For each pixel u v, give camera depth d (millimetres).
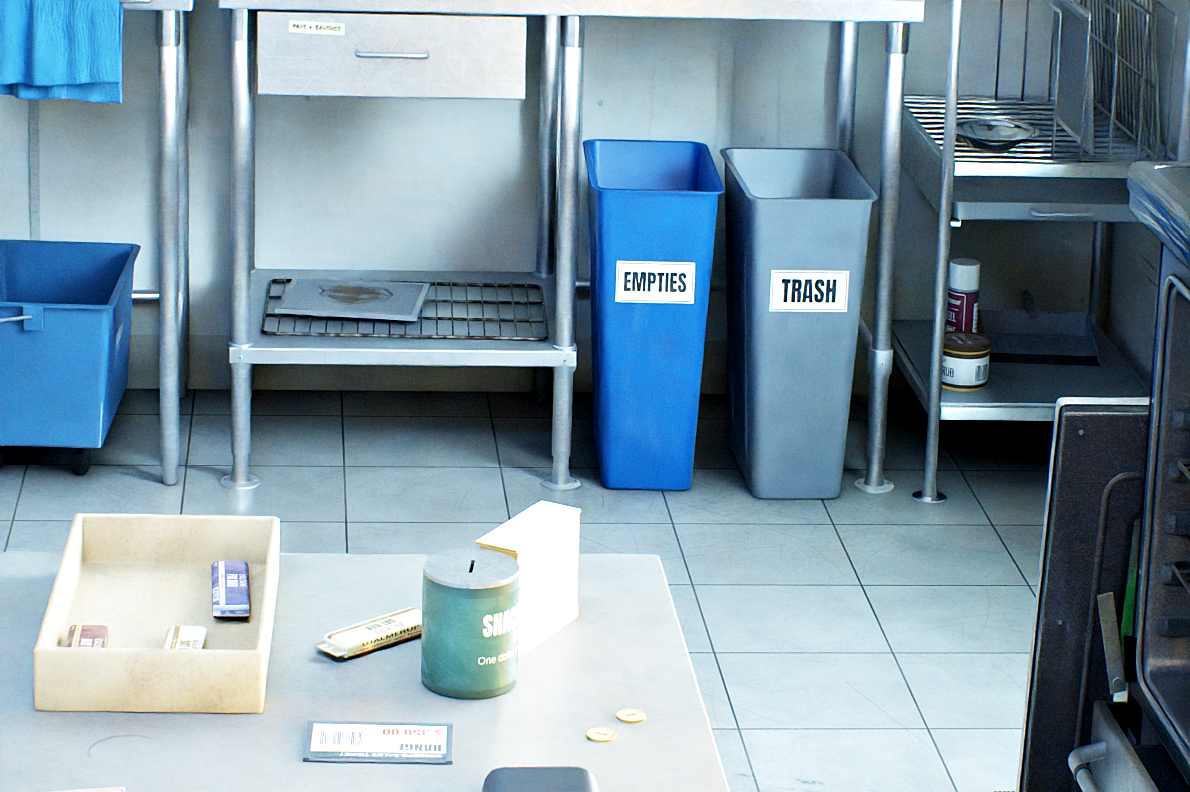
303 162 6834
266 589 2837
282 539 6058
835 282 6265
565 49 6201
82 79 6026
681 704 2766
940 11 6888
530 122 6861
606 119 6875
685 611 5780
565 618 2931
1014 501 6434
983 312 6879
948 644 5676
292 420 6753
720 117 6898
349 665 2821
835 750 5211
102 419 6297
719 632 5689
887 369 6412
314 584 3008
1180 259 4019
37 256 6658
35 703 2696
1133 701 4441
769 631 5703
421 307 6540
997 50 6816
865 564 6051
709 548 6102
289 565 3053
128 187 6811
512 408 6892
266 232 6864
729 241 6553
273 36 6111
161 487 6314
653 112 6881
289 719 2702
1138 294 6827
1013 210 6330
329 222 6872
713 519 6260
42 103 6750
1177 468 4310
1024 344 6806
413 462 6521
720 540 6147
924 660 5599
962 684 5501
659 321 6306
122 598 2930
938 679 5518
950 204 6282
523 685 2793
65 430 6295
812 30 6871
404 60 6147
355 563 3065
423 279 6803
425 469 6481
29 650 2825
